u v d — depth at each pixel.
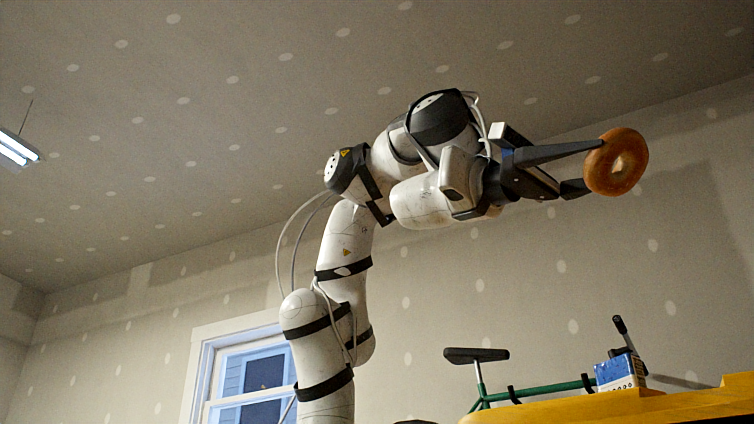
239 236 4.240
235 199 3.920
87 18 2.805
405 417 3.043
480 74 3.079
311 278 3.759
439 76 3.089
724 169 2.918
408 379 3.135
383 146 1.270
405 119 1.048
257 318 3.776
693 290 2.718
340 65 3.029
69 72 3.064
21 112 3.289
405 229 3.611
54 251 4.419
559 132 3.425
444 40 2.908
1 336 4.551
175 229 4.196
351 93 3.180
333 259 1.354
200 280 4.204
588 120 3.349
